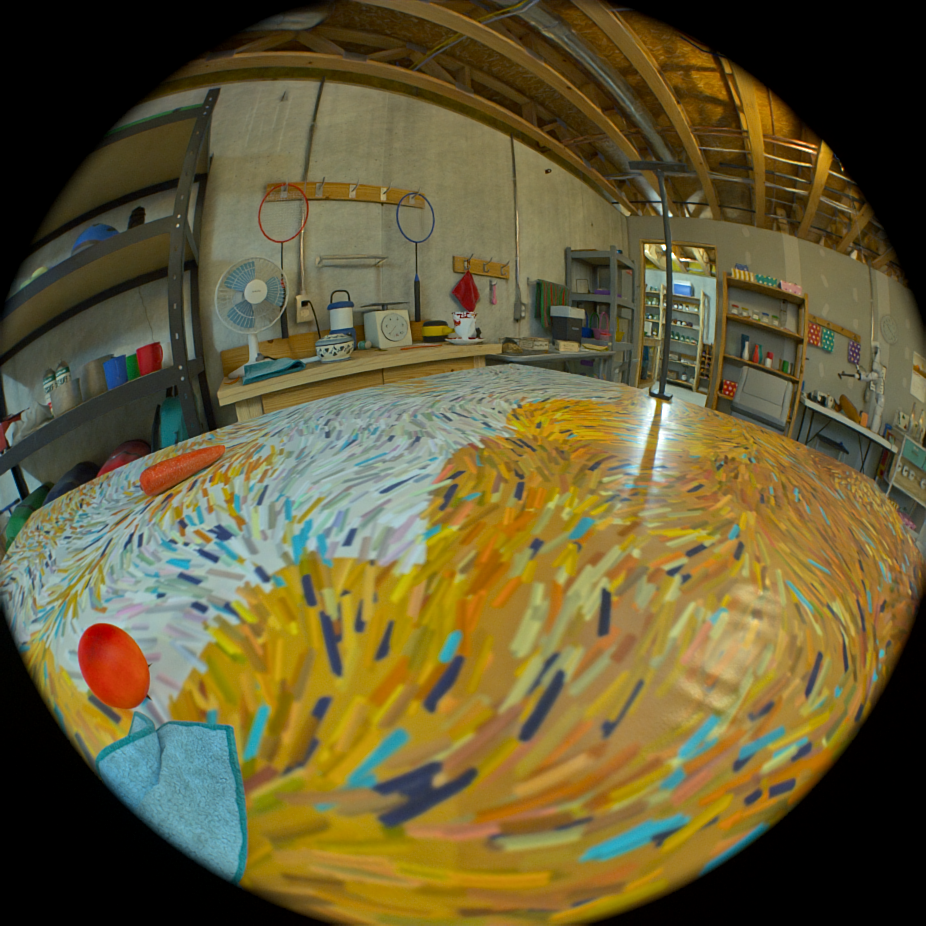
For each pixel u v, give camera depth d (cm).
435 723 10.8
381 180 97.2
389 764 8.6
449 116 94.3
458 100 83.9
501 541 23.5
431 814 6.3
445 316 148.6
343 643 14.9
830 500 21.4
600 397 65.4
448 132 100.2
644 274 258.7
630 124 97.1
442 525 25.5
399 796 7.1
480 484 31.5
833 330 102.0
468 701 12.0
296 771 7.2
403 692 12.4
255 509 26.8
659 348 485.3
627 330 296.2
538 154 139.8
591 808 5.7
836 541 14.7
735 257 165.0
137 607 12.5
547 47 39.8
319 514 26.6
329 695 11.7
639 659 12.9
